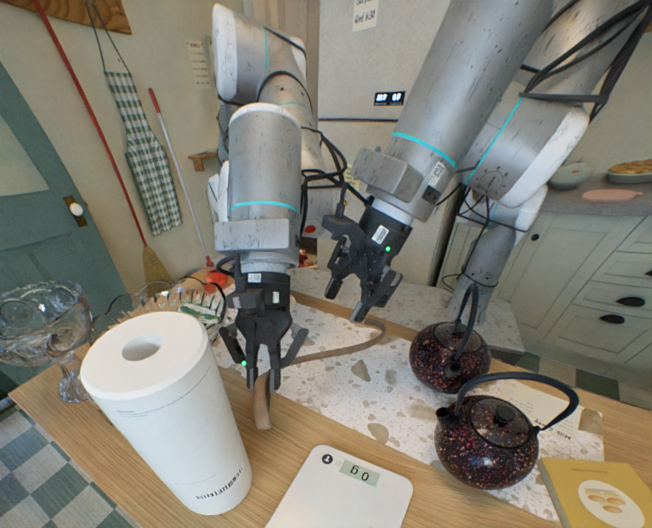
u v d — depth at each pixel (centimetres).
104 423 56.6
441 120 30.6
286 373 63.3
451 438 42.6
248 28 52.4
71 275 157.4
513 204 41.0
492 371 62.1
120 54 155.0
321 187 46.2
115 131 162.9
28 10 131.4
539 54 37.5
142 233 195.2
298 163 36.4
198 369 26.3
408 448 50.7
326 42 130.8
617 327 156.0
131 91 158.4
